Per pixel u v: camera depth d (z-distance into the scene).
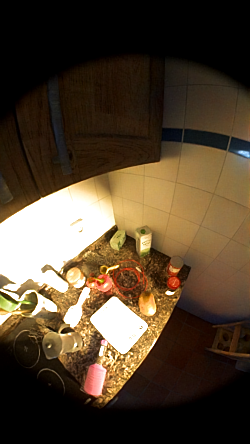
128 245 0.725
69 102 0.073
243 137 0.163
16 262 0.288
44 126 0.071
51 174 0.111
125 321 0.374
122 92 0.113
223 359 0.548
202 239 0.450
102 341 0.302
